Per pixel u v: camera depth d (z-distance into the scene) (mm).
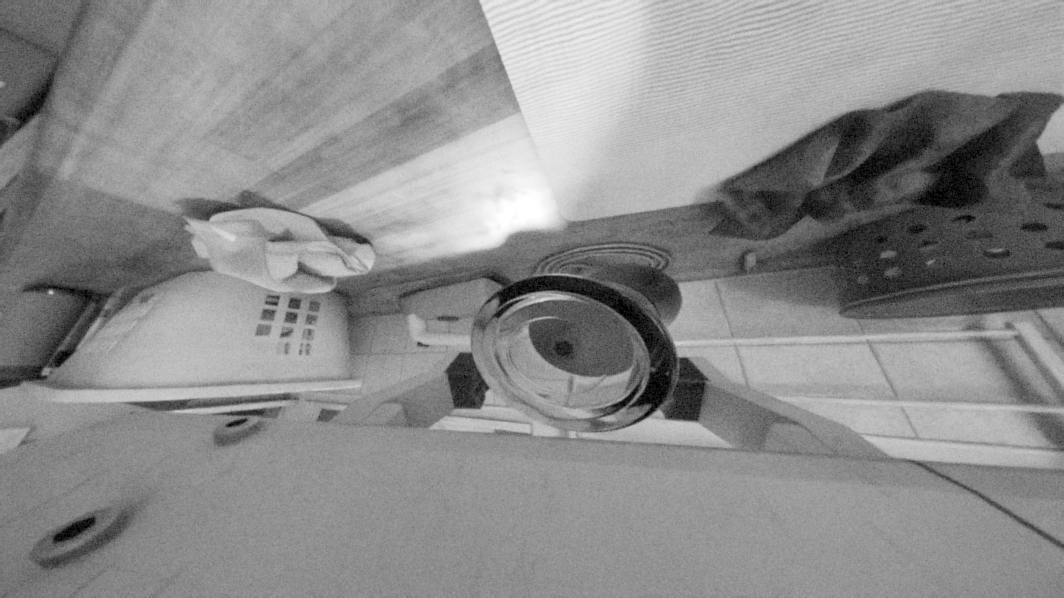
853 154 177
